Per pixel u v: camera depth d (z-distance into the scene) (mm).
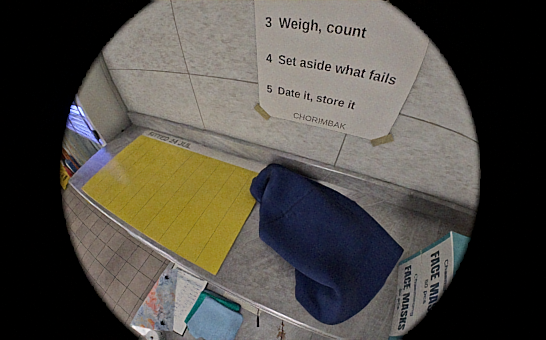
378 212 325
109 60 373
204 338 701
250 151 394
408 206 324
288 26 209
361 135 278
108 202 335
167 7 238
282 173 315
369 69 209
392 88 212
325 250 263
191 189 357
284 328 751
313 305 228
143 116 471
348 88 236
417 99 209
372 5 158
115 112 466
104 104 429
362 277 251
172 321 749
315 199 313
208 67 299
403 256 271
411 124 235
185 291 842
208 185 363
